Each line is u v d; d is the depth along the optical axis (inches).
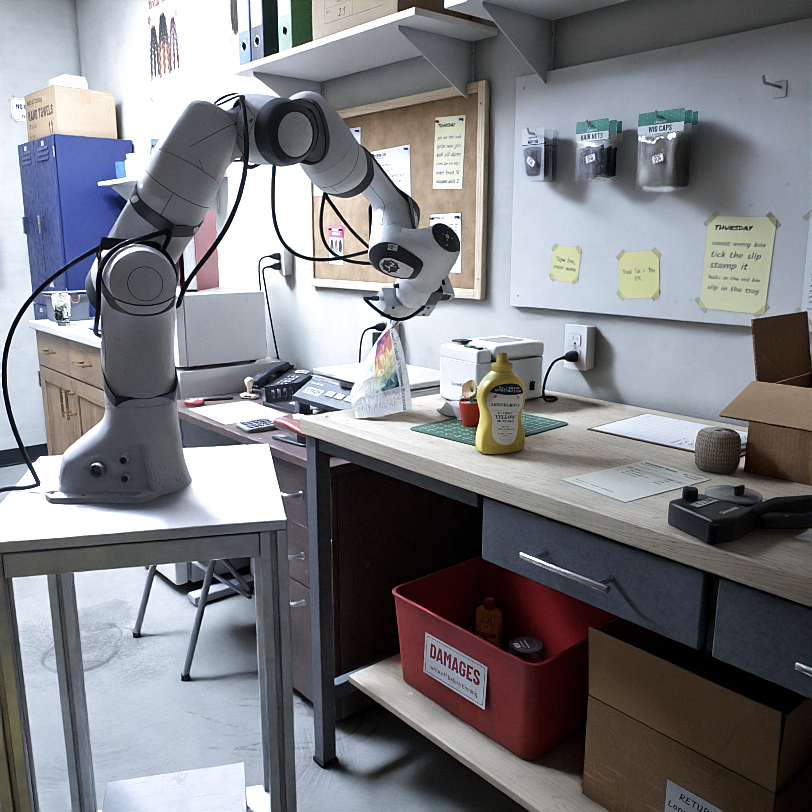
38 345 150.24
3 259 171.21
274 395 105.00
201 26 130.50
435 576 77.98
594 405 75.64
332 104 106.10
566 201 77.98
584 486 50.62
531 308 84.30
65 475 47.19
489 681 65.48
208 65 130.51
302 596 84.01
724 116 64.64
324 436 67.65
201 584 117.29
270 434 88.16
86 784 61.22
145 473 47.54
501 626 79.31
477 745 66.24
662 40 68.60
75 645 58.68
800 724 48.98
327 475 71.18
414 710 71.16
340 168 53.69
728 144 64.71
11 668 42.20
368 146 100.64
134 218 46.99
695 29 66.20
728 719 49.48
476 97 85.38
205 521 43.74
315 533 71.81
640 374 75.05
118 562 42.44
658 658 52.69
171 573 114.12
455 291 91.66
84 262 155.39
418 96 91.85
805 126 59.95
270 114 46.79
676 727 52.84
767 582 38.71
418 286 63.61
